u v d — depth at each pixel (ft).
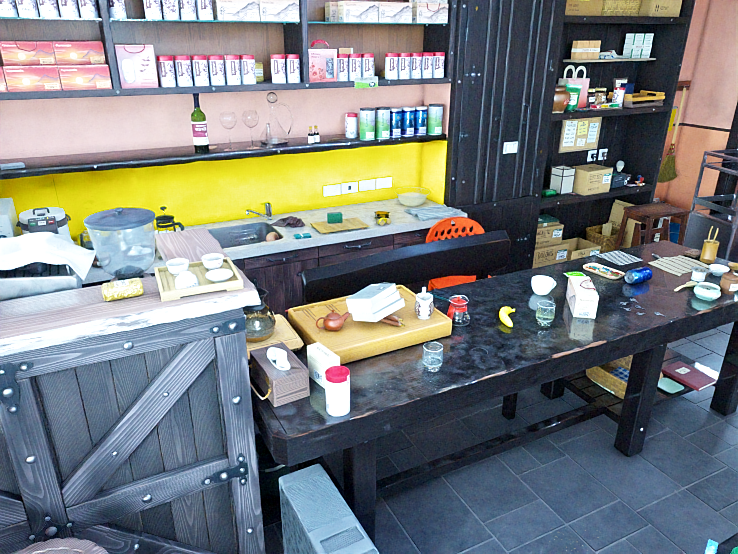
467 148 11.927
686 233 15.583
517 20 11.373
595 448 8.894
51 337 4.413
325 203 12.190
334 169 12.003
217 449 5.713
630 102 13.817
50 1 8.116
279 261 10.334
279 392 5.781
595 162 15.333
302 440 5.465
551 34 11.794
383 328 6.925
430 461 7.789
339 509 5.645
